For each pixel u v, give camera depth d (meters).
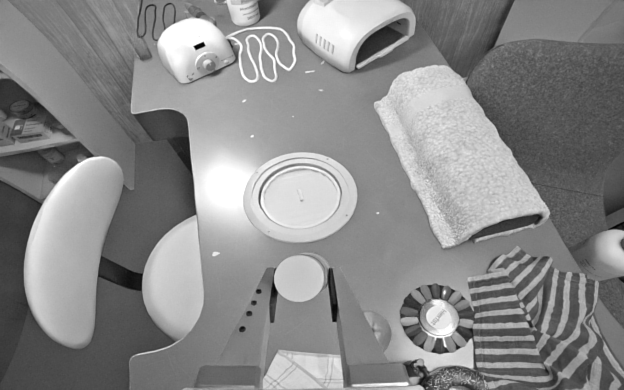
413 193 0.611
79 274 0.597
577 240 0.831
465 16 1.455
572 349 0.432
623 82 0.663
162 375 0.478
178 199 1.550
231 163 0.660
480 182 0.524
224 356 0.132
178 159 1.663
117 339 1.254
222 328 0.509
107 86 1.388
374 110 0.713
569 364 0.436
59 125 1.202
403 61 0.784
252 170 0.650
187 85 0.773
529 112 0.766
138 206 1.540
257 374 0.123
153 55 0.833
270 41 0.838
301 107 0.725
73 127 1.196
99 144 1.360
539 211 0.495
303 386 0.443
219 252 0.570
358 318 0.155
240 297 0.531
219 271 0.553
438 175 0.574
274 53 0.815
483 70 0.720
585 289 0.497
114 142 1.498
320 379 0.463
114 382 1.179
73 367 1.209
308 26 0.771
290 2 0.921
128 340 1.251
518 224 0.533
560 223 0.854
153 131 0.796
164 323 0.752
